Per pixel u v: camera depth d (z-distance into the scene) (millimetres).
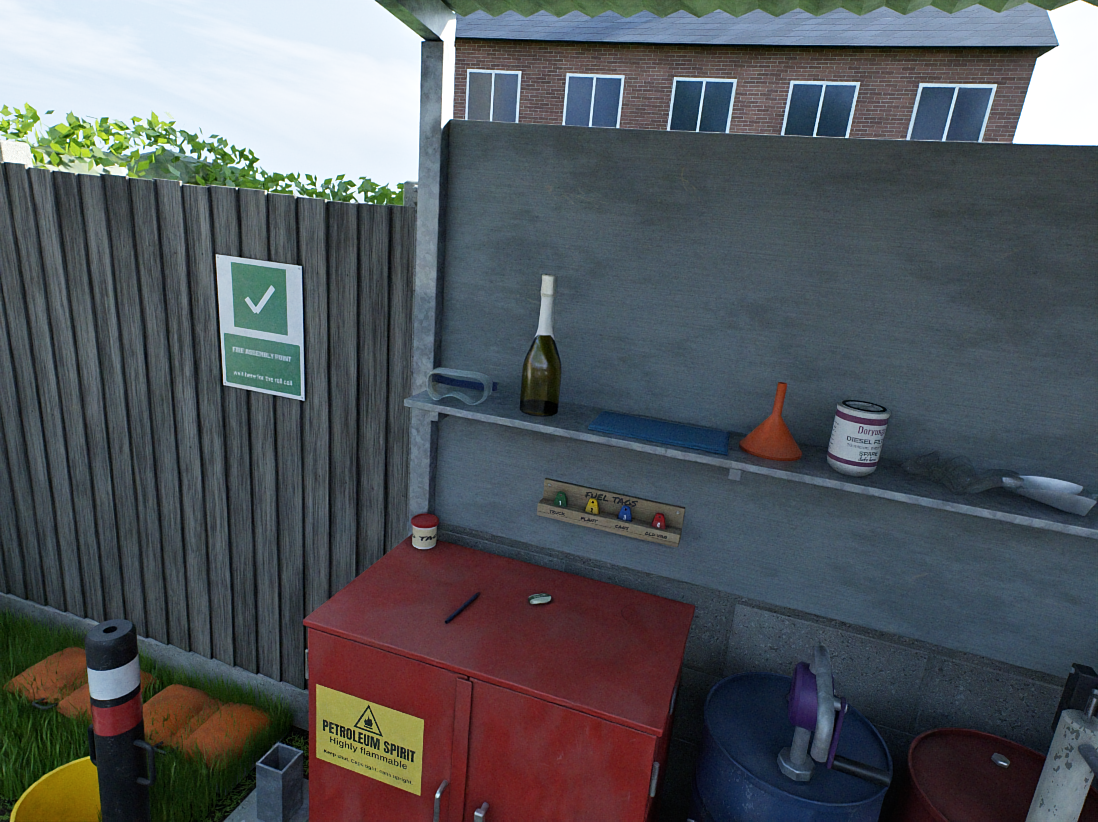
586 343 1657
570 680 1382
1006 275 1347
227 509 2298
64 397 2421
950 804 1327
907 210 1372
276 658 2392
